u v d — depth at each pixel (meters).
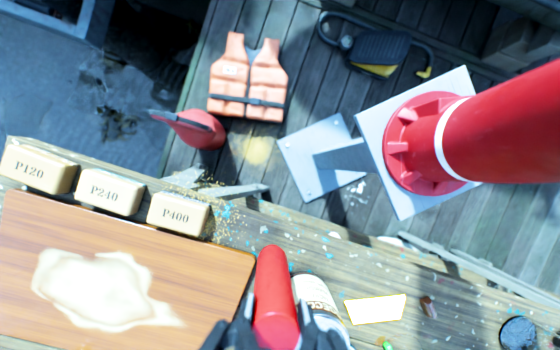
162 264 0.382
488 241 1.292
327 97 1.171
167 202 0.356
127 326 0.388
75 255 0.373
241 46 1.056
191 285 0.388
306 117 1.176
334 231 0.958
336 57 1.156
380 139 0.375
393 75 1.178
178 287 0.387
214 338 0.159
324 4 1.129
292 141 1.170
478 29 1.180
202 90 1.137
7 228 0.364
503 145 0.205
